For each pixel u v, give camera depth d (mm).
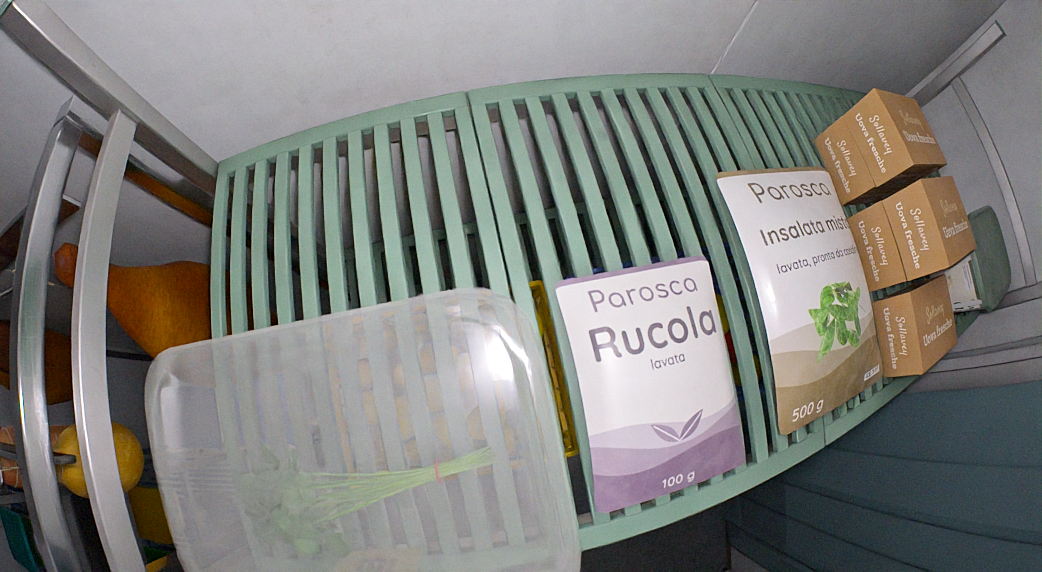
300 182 376
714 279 751
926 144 233
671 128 384
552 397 324
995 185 251
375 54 351
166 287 480
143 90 264
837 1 266
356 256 356
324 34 304
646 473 277
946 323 252
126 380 1275
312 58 329
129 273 401
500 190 368
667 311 302
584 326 308
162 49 232
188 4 203
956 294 265
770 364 323
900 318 281
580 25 358
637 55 413
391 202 367
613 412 285
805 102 402
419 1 296
